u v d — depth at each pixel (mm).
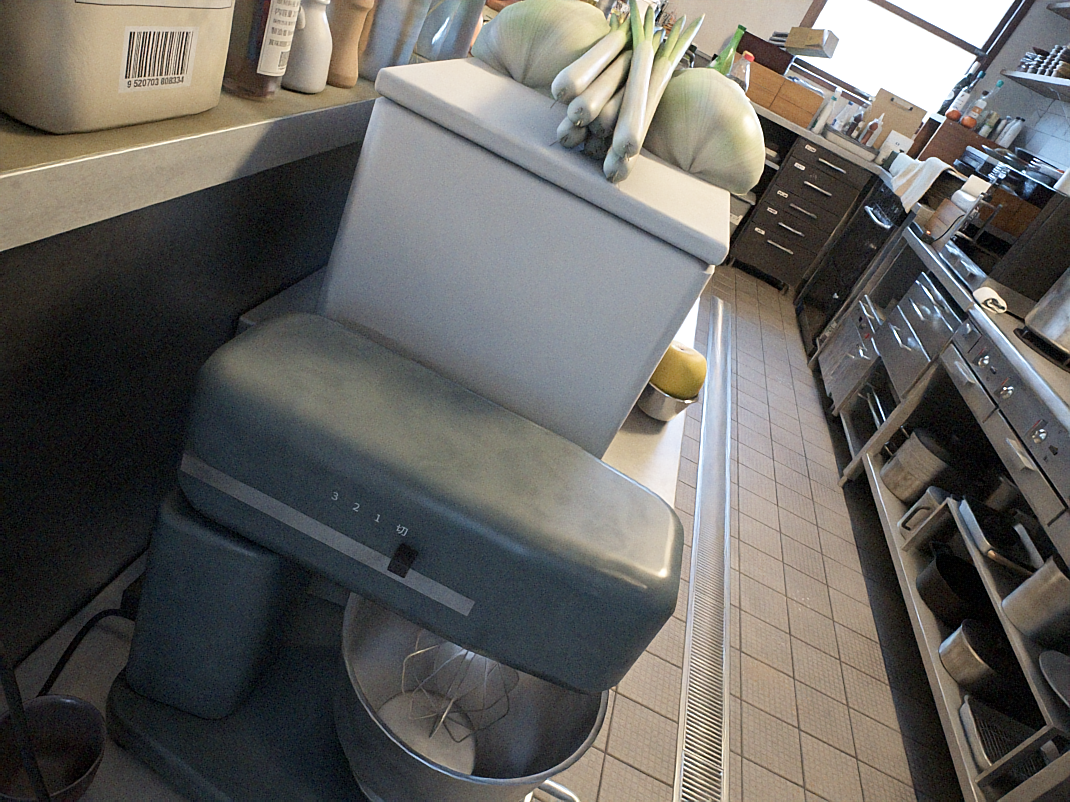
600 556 436
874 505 2755
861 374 3014
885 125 4227
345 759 606
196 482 456
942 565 2103
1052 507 1643
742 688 1704
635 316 588
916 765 1737
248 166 524
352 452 425
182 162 450
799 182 4233
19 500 495
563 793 718
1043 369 1982
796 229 4353
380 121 565
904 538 2239
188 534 480
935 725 1882
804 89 4014
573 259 579
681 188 644
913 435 2450
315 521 445
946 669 1780
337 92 644
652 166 669
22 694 579
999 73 4010
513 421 509
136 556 719
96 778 555
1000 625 1897
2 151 347
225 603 508
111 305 487
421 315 632
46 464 504
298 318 502
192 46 435
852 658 1962
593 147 587
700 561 2037
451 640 473
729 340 3541
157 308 540
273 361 453
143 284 509
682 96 717
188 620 523
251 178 577
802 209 4257
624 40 787
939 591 1953
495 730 645
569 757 513
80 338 473
